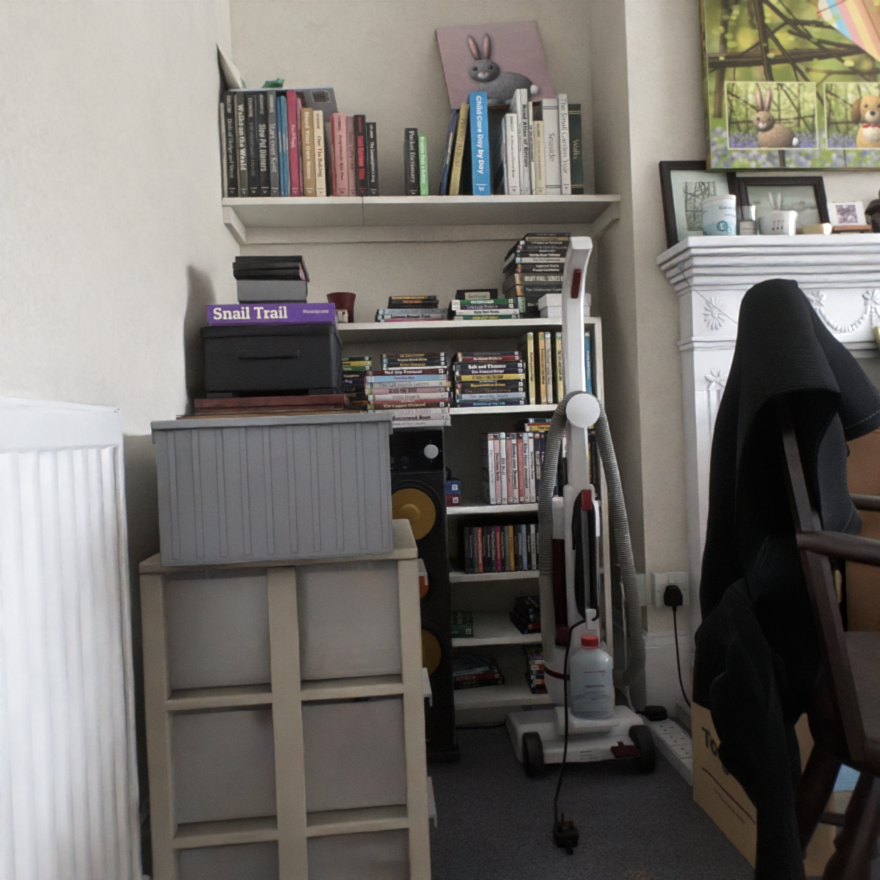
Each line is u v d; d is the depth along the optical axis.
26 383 0.755
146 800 1.054
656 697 1.785
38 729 0.583
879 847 0.702
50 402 0.626
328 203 1.794
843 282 1.753
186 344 1.393
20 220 0.756
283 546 0.905
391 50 2.024
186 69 1.479
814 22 1.777
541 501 1.482
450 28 2.020
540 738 1.506
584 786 1.464
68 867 0.621
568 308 1.487
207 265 1.595
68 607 0.648
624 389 1.900
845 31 1.785
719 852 1.222
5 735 0.528
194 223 1.494
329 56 2.007
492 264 2.056
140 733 1.053
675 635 1.754
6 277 0.723
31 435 0.583
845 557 0.642
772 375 0.635
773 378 0.630
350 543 0.915
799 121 1.771
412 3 2.028
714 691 0.741
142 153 1.171
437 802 1.423
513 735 1.615
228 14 1.961
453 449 2.026
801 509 0.662
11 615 0.549
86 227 0.930
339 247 2.014
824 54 1.779
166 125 1.316
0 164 0.720
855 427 0.813
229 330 1.363
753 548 0.743
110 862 0.718
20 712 0.552
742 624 0.709
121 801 0.752
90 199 0.947
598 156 2.038
